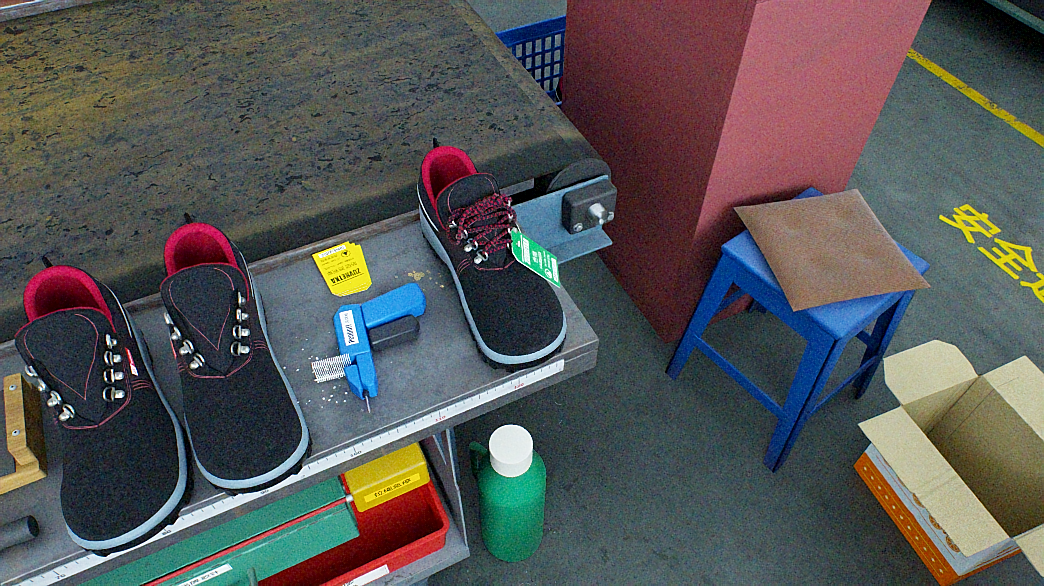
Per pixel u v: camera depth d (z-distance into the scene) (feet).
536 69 7.557
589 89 5.542
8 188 3.369
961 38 8.860
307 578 3.766
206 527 2.517
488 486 4.048
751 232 4.531
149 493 2.194
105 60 4.053
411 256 3.115
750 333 5.932
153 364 2.745
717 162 4.410
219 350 2.396
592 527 4.871
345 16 4.378
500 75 3.992
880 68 4.491
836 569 4.705
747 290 4.563
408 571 3.803
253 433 2.297
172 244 2.599
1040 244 6.614
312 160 3.516
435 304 2.945
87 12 4.381
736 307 5.968
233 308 2.444
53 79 3.931
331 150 3.566
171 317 2.396
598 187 3.565
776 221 4.536
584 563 4.716
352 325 2.764
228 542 2.835
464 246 2.731
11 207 3.288
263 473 2.292
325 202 3.327
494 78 3.973
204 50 4.126
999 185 7.129
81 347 2.296
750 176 4.684
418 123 3.710
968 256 6.509
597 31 5.131
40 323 2.243
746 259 4.457
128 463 2.222
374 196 3.355
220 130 3.660
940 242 6.619
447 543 3.901
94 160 3.502
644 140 5.054
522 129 3.686
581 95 5.699
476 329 2.736
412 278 3.034
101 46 4.144
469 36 4.246
